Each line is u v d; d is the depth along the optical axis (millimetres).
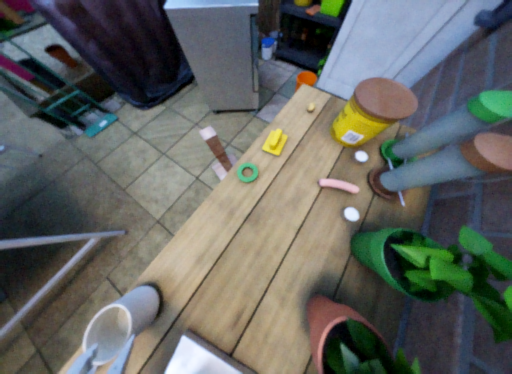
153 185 1310
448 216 283
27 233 1159
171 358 236
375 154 384
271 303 262
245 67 1147
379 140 402
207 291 270
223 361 223
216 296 267
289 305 261
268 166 374
